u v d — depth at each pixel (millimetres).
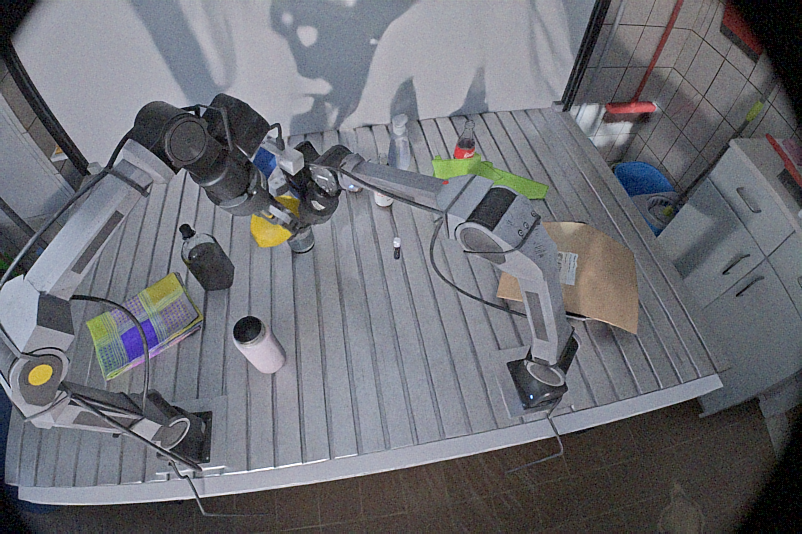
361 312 822
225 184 451
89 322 792
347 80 1036
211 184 439
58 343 332
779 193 968
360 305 831
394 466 659
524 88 1142
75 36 784
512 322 816
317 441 682
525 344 775
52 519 1232
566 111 1205
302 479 649
